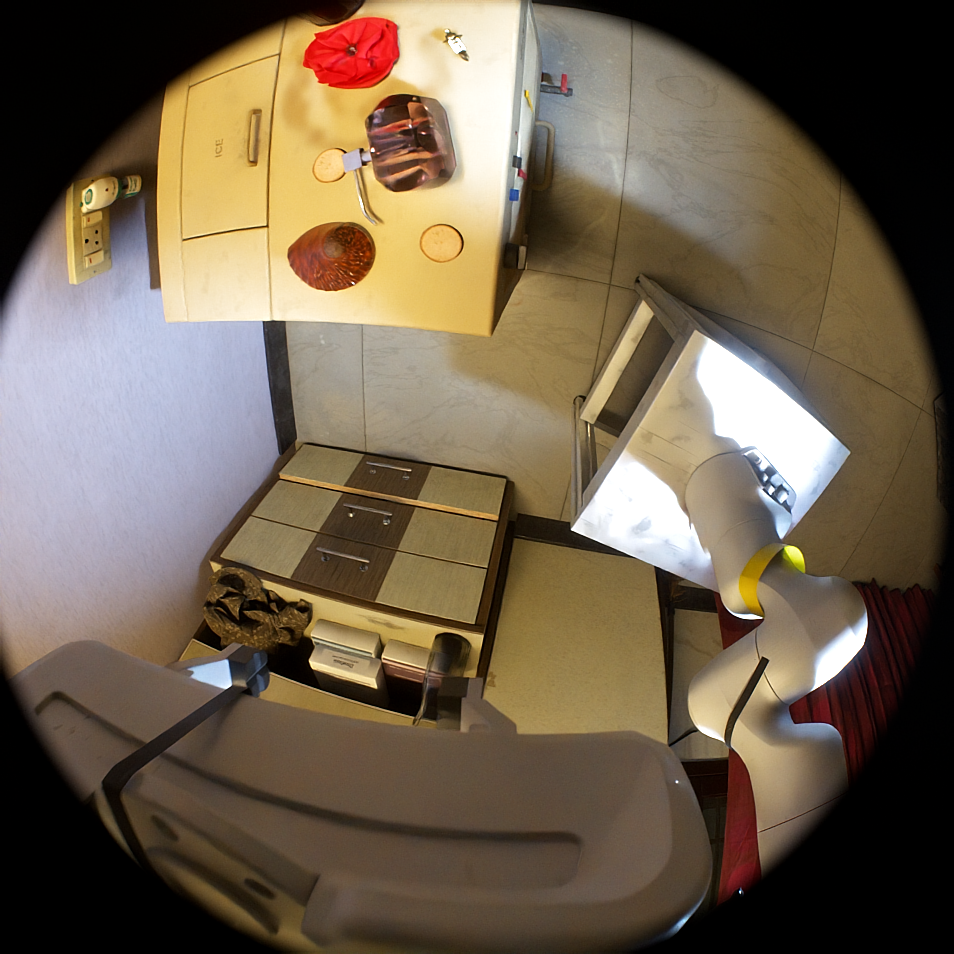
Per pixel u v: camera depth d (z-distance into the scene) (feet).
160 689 0.323
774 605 1.275
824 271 2.391
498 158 1.269
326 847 0.199
